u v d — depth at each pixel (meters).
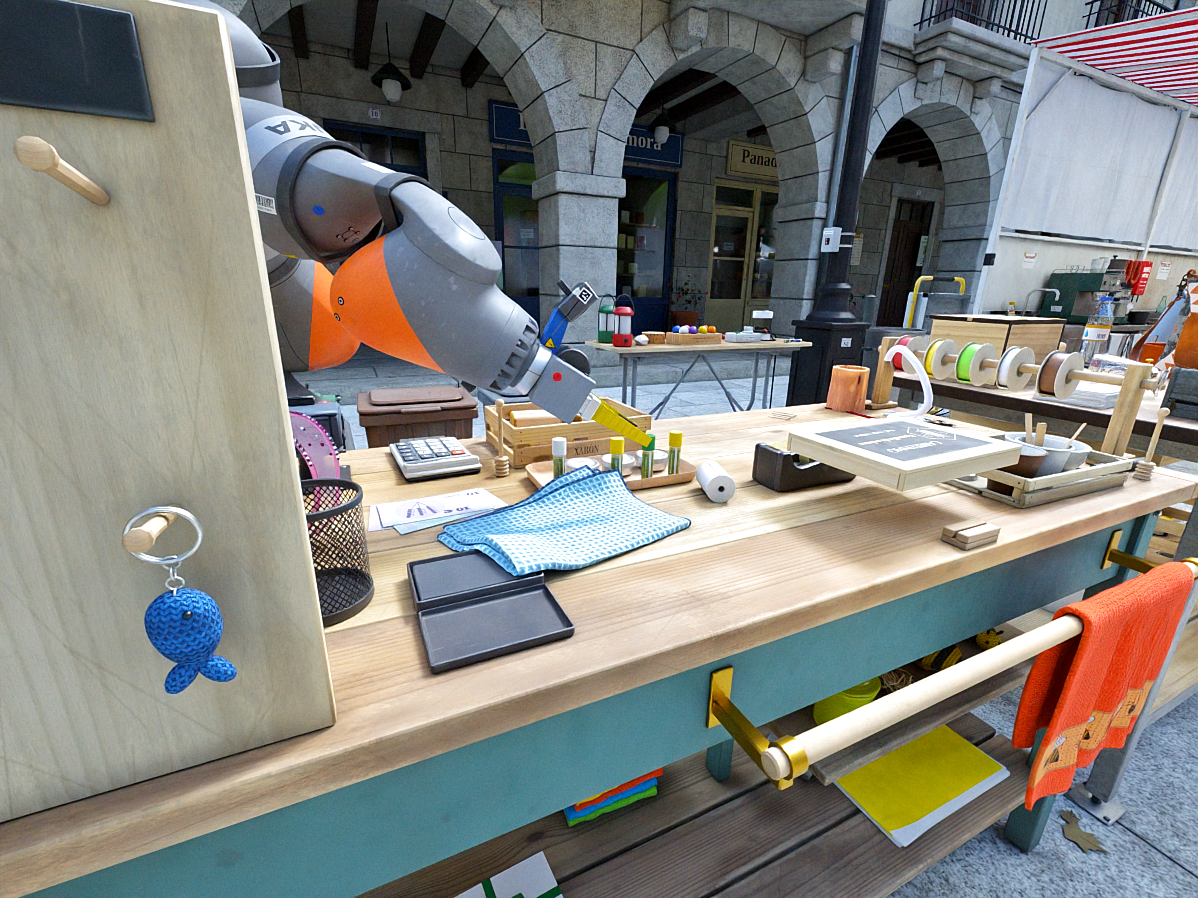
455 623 0.427
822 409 1.234
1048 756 0.658
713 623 0.440
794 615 0.465
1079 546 0.783
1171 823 1.132
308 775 0.308
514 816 0.443
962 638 0.704
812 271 6.451
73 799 0.277
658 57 4.921
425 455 0.791
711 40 5.093
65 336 0.226
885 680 0.905
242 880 0.353
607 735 0.465
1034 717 0.674
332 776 0.315
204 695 0.291
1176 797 1.191
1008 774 1.015
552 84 4.594
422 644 0.406
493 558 0.496
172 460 0.255
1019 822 1.060
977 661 0.537
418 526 0.596
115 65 0.208
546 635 0.407
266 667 0.301
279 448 0.273
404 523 0.601
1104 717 0.697
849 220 2.811
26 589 0.244
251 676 0.299
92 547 0.251
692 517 0.641
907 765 1.022
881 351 1.224
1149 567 0.790
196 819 0.287
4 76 0.197
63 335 0.226
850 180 2.760
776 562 0.540
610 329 2.485
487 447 0.891
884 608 0.601
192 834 0.288
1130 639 0.667
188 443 0.256
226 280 0.245
